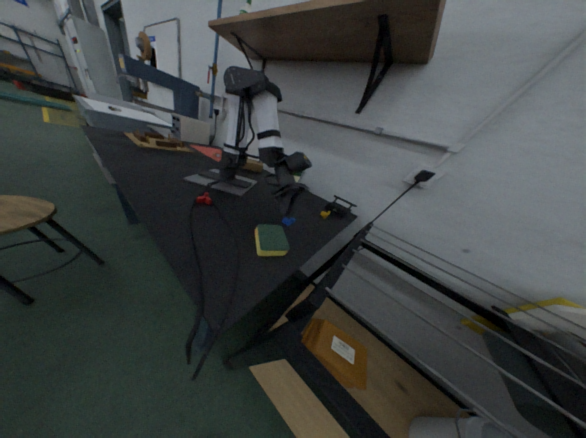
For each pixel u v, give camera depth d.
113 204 1.235
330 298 0.872
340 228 0.529
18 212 0.512
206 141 1.202
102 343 0.574
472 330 0.576
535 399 0.321
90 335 0.583
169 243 0.269
